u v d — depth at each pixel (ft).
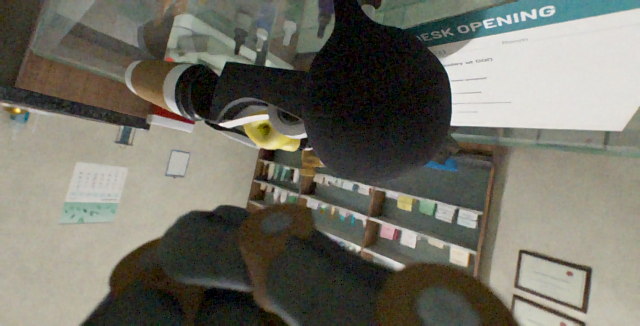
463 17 0.402
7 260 5.124
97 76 1.722
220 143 8.399
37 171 5.295
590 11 0.339
